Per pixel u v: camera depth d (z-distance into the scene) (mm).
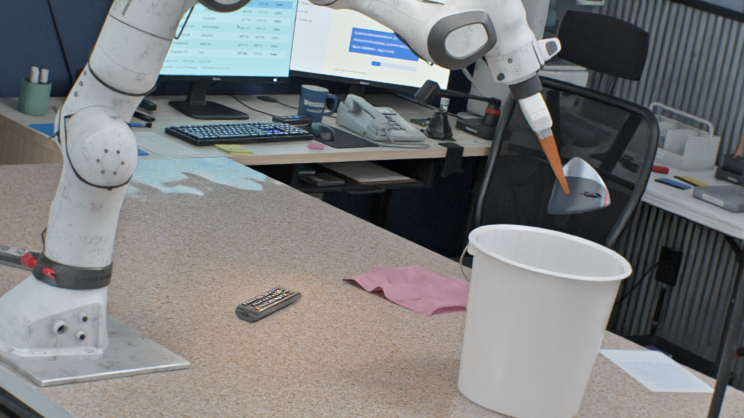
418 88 5748
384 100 5974
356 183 5356
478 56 2958
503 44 2972
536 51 2994
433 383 3149
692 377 3445
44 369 2832
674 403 3280
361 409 2964
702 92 6046
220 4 2790
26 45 5039
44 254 2928
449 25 2931
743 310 2663
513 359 3030
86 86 2886
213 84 5447
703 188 5485
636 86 6244
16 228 3550
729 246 6006
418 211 6414
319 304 3456
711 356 6074
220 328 3216
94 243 2896
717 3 6010
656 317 6191
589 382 3308
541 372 3030
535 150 5515
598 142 5418
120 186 2827
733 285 5995
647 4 6188
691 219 5354
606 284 3017
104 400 2787
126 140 2801
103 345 2955
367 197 6208
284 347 3184
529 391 3041
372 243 3935
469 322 3096
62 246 2893
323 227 3985
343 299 3514
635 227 6274
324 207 4149
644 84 6219
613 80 5442
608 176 5389
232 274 3534
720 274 6032
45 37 5076
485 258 3039
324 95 5433
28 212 3670
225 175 4260
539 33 5830
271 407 2896
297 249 3783
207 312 3286
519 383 3039
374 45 5678
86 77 2878
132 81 2844
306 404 2939
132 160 2811
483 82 5965
